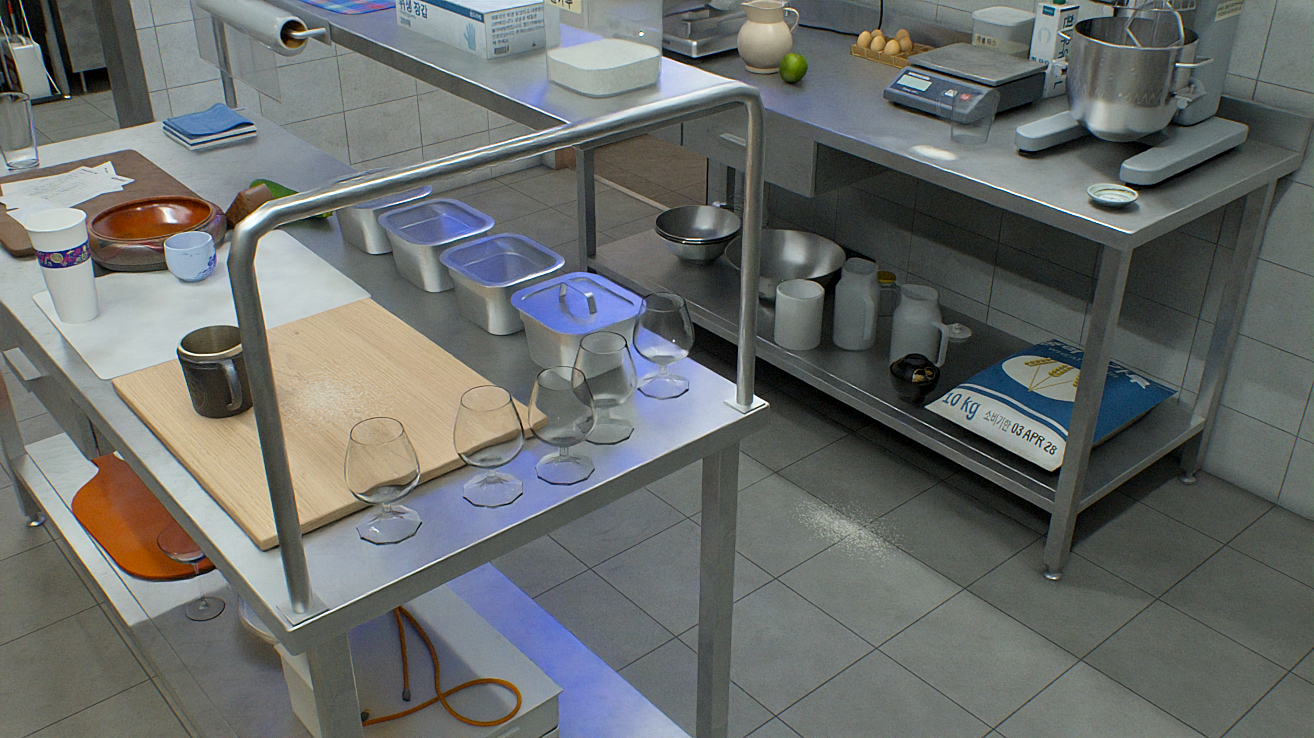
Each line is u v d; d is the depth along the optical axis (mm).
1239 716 2465
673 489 3125
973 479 3171
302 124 4353
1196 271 3046
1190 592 2791
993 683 2540
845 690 2521
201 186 2517
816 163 2952
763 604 2748
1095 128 2596
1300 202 2798
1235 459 3130
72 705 2473
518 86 1550
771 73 3219
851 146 2806
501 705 1997
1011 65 2951
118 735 2406
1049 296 3403
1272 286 2911
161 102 4003
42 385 2088
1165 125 2588
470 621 2170
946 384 3190
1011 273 3476
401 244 2092
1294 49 2701
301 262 2200
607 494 1637
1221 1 2577
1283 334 2928
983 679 2550
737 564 2869
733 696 2505
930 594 2781
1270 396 3004
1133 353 3258
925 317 3473
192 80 4041
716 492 1854
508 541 1548
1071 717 2460
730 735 2414
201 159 2651
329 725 1515
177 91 4023
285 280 2137
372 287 2120
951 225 3584
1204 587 2807
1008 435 2888
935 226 3631
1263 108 2753
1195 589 2801
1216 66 2673
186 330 1977
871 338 3403
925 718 2456
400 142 4639
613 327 1819
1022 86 2933
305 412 1736
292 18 1805
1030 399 2928
